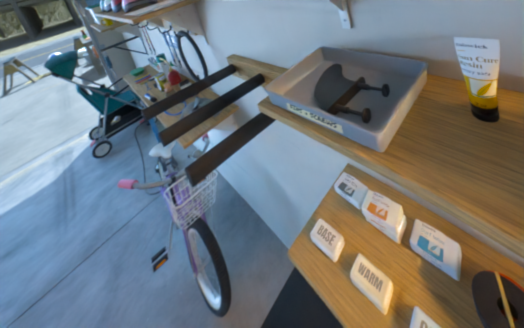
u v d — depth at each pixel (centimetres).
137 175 230.9
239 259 146.4
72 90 507.0
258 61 96.9
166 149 166.5
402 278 51.9
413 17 48.3
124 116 315.9
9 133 396.3
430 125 37.9
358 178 72.5
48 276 172.5
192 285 142.3
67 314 149.7
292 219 126.5
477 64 35.3
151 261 147.8
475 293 44.9
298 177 106.7
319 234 60.1
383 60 53.3
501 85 41.7
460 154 32.6
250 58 102.0
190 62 163.9
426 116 39.7
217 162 56.2
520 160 30.5
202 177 54.0
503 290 44.6
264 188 141.8
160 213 187.9
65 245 188.6
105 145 271.9
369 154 35.8
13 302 165.0
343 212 65.1
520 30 37.6
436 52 47.4
